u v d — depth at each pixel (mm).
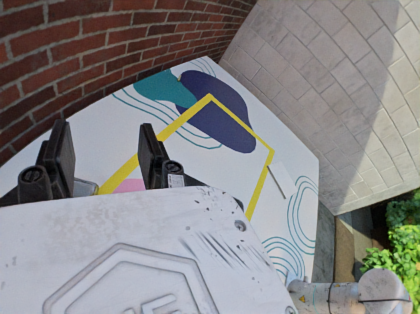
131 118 599
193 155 687
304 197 1014
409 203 2609
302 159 1203
